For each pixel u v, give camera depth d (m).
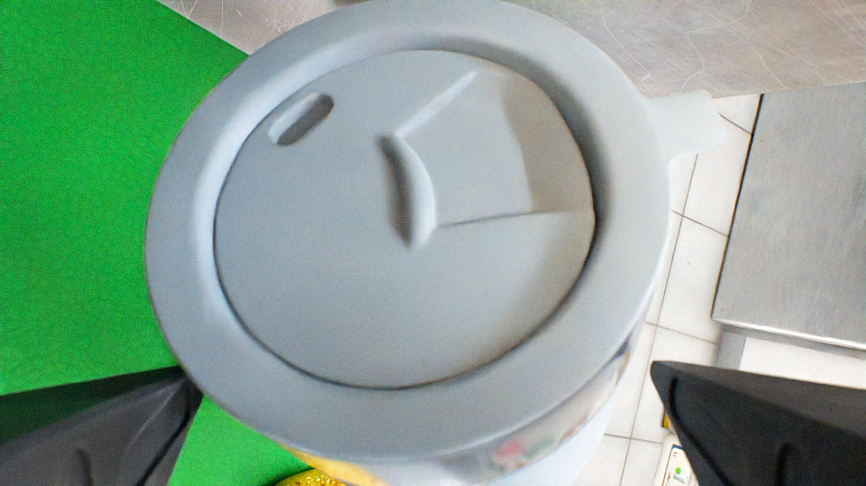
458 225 0.108
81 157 0.232
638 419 1.805
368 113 0.121
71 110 0.229
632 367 1.776
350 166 0.117
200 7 0.253
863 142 1.710
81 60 0.230
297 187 0.116
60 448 0.071
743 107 1.939
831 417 0.072
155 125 0.244
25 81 0.222
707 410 0.095
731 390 0.090
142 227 0.244
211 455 0.265
